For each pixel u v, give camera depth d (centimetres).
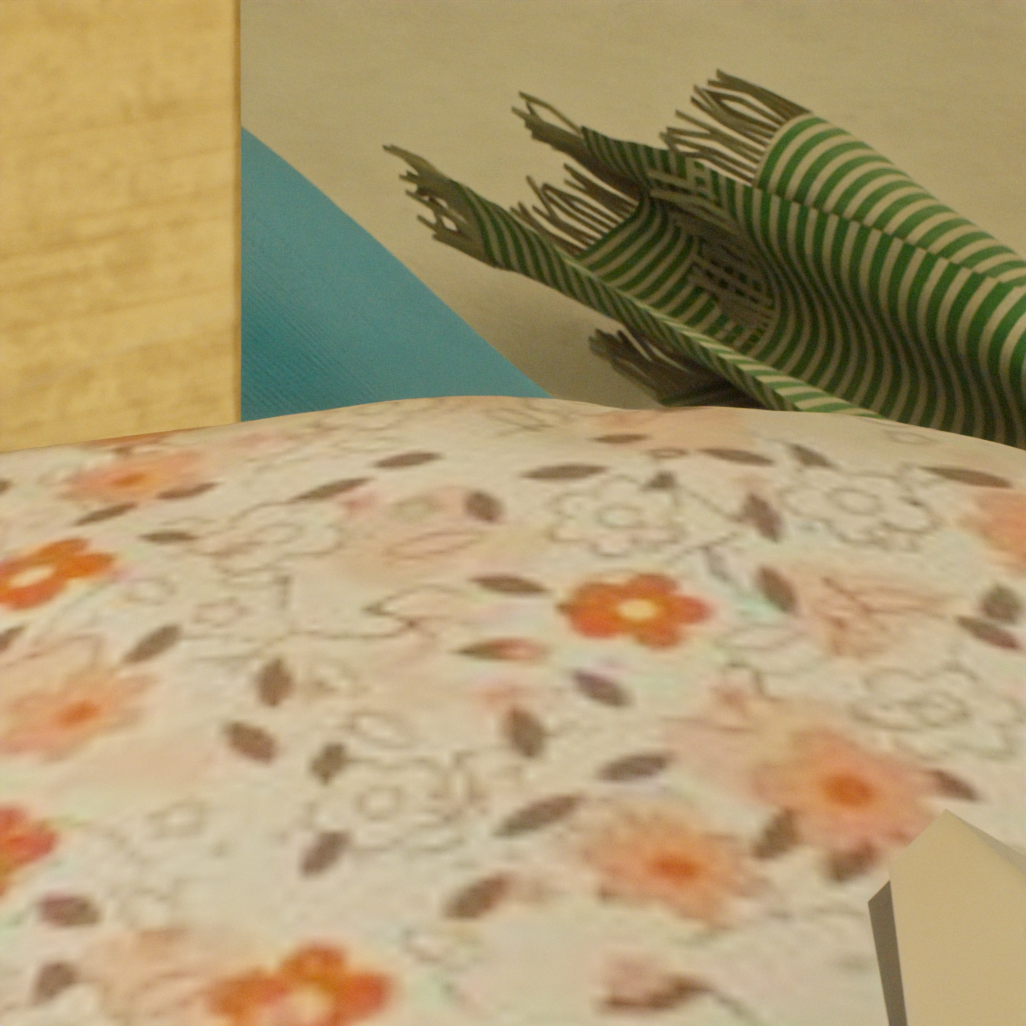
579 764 10.4
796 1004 9.1
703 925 9.5
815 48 93.8
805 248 58.1
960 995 7.7
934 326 54.4
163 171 18.0
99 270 18.1
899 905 8.4
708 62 91.5
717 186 60.7
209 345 19.0
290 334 36.7
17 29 16.7
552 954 9.3
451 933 9.4
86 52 17.1
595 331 69.4
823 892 9.7
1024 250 76.9
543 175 80.0
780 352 61.7
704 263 64.3
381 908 9.6
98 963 9.6
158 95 17.6
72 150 17.4
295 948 9.4
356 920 9.5
